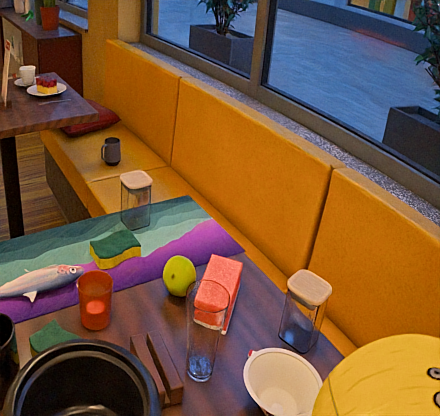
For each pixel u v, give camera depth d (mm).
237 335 805
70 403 677
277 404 687
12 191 2050
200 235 1054
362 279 1188
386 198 1111
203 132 1830
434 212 1135
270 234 1532
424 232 990
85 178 2014
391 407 149
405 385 153
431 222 1036
